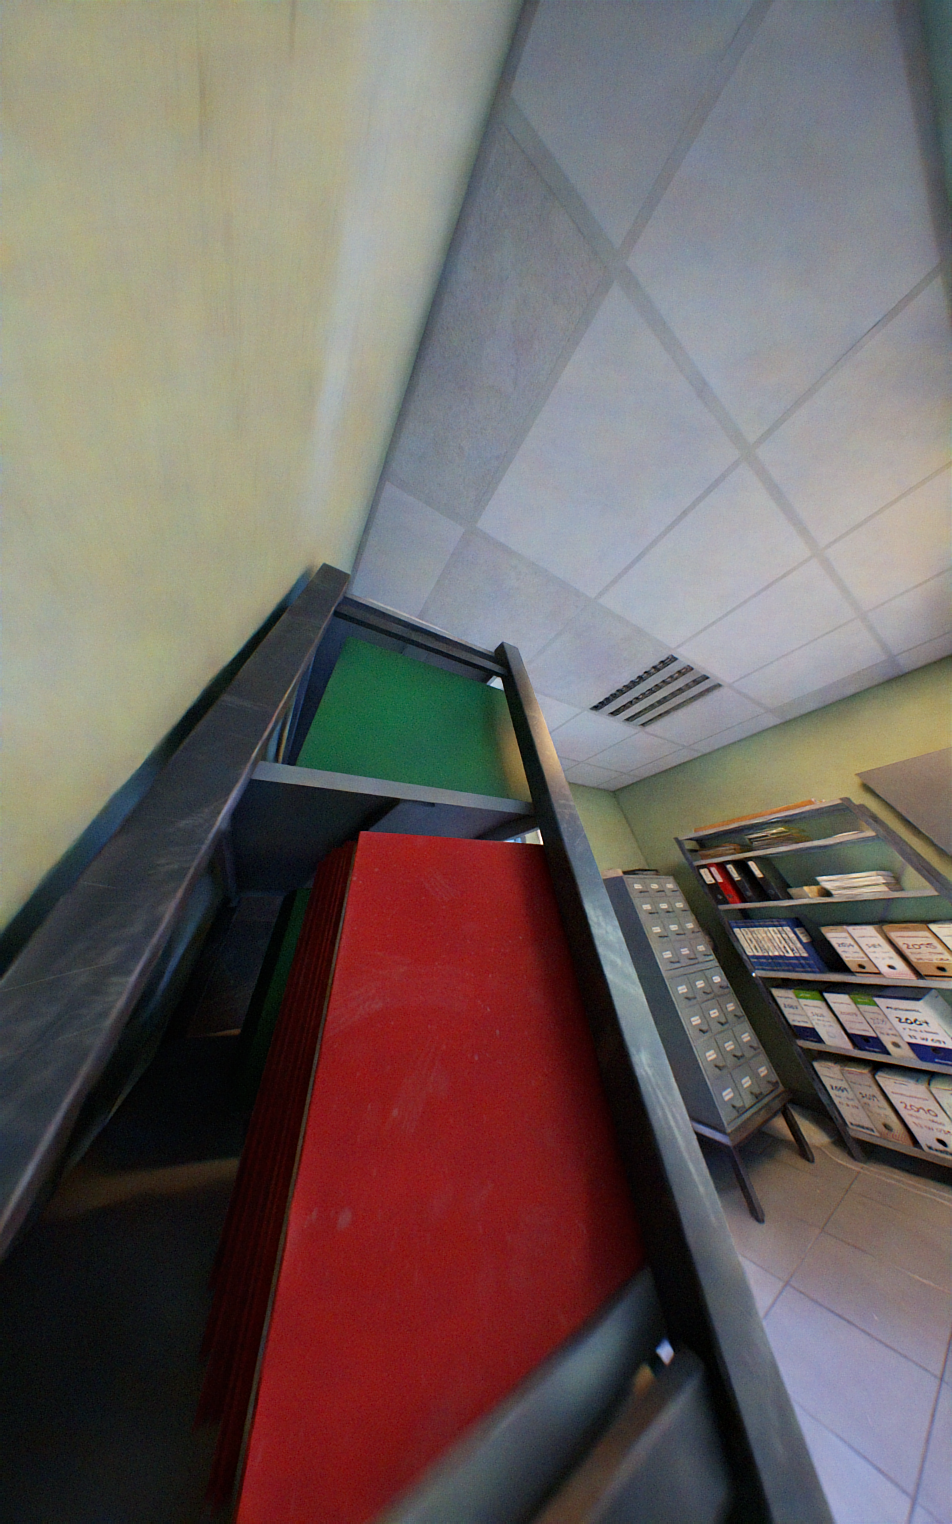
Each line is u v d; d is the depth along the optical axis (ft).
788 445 3.010
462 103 1.114
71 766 0.433
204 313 0.375
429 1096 0.582
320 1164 0.477
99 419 0.302
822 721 7.060
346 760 1.040
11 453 0.247
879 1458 2.073
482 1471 0.384
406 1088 0.574
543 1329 0.479
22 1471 0.399
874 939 4.877
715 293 2.237
